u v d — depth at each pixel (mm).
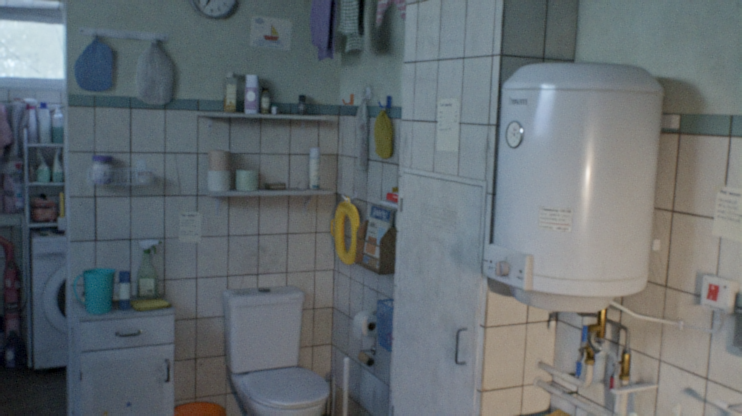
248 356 3794
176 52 3632
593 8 2308
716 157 1924
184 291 3795
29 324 4925
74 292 3296
